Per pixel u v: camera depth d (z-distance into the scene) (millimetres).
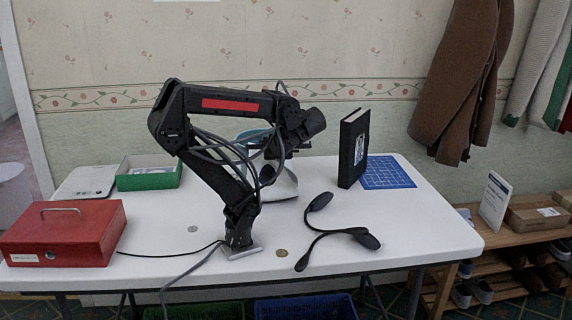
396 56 1263
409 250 858
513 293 1560
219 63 1193
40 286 743
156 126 625
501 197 1329
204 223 953
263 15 1146
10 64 1077
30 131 1182
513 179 1586
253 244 858
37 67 1108
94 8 1061
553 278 1597
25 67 1102
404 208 1027
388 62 1269
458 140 1244
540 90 1268
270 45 1190
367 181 1165
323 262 821
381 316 1562
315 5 1153
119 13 1080
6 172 2033
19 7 1020
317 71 1250
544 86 1254
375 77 1287
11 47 1055
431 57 1281
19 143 3291
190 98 642
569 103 1370
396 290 1704
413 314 1053
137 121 1239
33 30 1057
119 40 1115
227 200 772
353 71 1267
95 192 1049
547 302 1585
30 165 2862
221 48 1173
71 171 1283
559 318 1491
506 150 1508
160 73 1180
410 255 845
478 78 1165
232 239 828
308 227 943
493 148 1493
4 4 996
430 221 968
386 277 1727
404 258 844
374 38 1225
